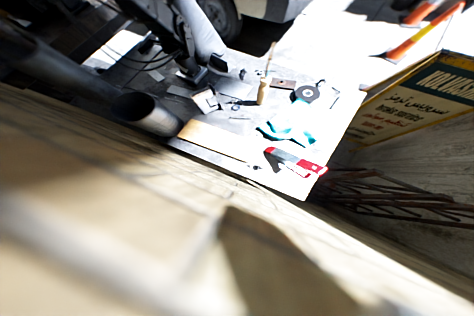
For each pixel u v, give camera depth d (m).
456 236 0.439
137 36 1.466
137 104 0.288
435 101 0.587
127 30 1.487
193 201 0.121
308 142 0.341
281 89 0.386
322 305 0.062
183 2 0.281
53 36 0.334
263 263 0.075
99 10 0.363
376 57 1.379
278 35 1.455
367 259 0.161
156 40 0.413
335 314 0.060
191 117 0.367
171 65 0.408
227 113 0.369
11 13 0.353
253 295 0.053
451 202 0.346
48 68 0.188
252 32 1.468
